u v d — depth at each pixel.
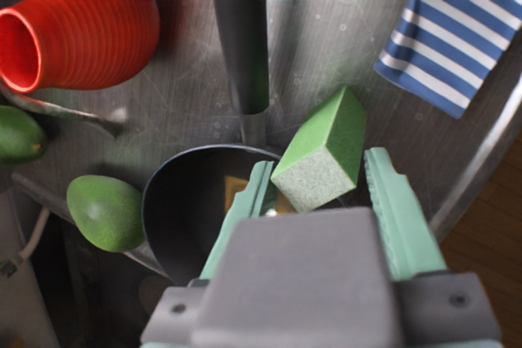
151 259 0.408
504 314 1.116
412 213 0.111
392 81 0.192
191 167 0.304
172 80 0.275
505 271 1.035
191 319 0.082
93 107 0.329
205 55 0.252
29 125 0.340
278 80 0.238
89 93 0.322
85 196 0.323
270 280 0.056
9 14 0.178
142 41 0.221
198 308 0.085
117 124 0.327
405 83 0.188
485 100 0.180
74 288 0.680
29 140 0.336
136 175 0.352
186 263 0.352
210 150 0.270
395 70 0.186
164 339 0.078
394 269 0.095
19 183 0.463
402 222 0.108
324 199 0.160
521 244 0.960
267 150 0.228
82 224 0.322
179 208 0.339
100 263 0.569
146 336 0.081
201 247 0.360
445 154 0.209
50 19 0.173
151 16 0.221
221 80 0.257
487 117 0.184
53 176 0.423
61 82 0.203
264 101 0.197
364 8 0.188
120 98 0.309
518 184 0.882
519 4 0.139
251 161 0.279
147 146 0.325
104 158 0.361
